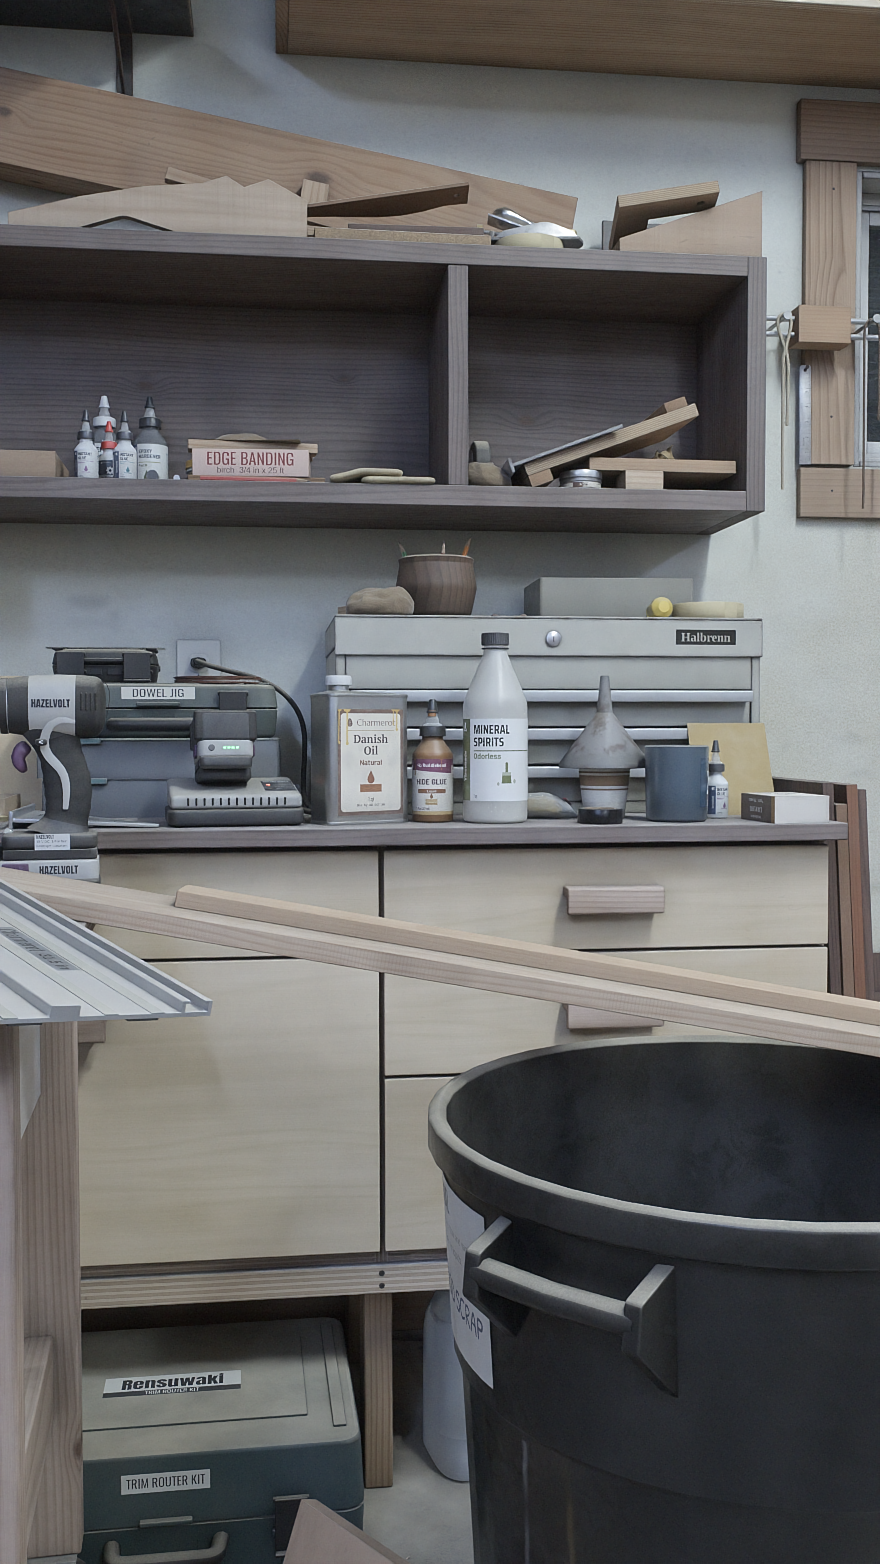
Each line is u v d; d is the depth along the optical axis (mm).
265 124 2183
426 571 2000
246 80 2177
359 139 2203
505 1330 1006
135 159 2076
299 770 2231
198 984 1678
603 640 1944
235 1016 1686
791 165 2294
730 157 2280
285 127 2187
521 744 1747
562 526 2203
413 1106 1718
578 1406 966
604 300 2151
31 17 2101
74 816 1389
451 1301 1136
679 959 1754
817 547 2327
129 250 1924
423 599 2004
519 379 2245
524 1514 1030
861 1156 1365
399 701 1755
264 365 2192
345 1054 1705
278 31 2110
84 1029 1634
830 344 2238
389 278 2044
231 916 1272
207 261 1968
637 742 1963
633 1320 887
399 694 1754
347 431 2213
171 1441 1586
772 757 2331
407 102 2210
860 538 2336
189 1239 1690
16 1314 954
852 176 2290
